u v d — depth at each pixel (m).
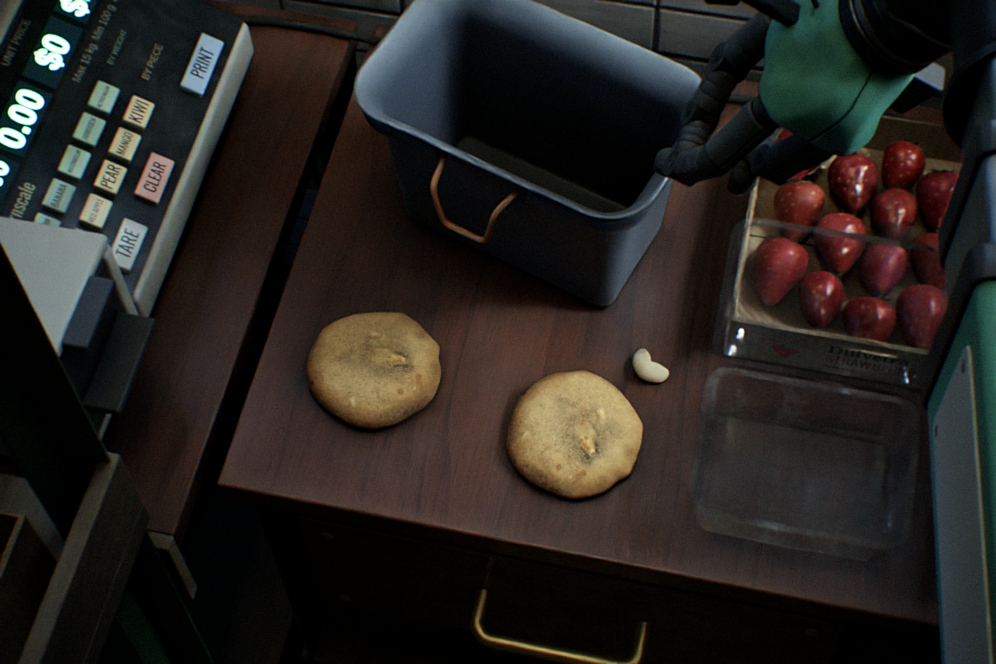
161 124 1.110
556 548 0.994
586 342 1.072
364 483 1.022
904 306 1.038
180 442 1.042
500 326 1.081
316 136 1.174
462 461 1.028
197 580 1.380
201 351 1.078
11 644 0.873
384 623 1.354
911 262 1.070
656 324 1.078
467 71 1.108
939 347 0.596
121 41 1.126
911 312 1.034
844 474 1.015
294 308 1.094
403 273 1.106
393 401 1.038
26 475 0.854
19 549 0.863
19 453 0.838
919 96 0.817
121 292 1.020
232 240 1.125
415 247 1.117
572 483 1.005
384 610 1.149
